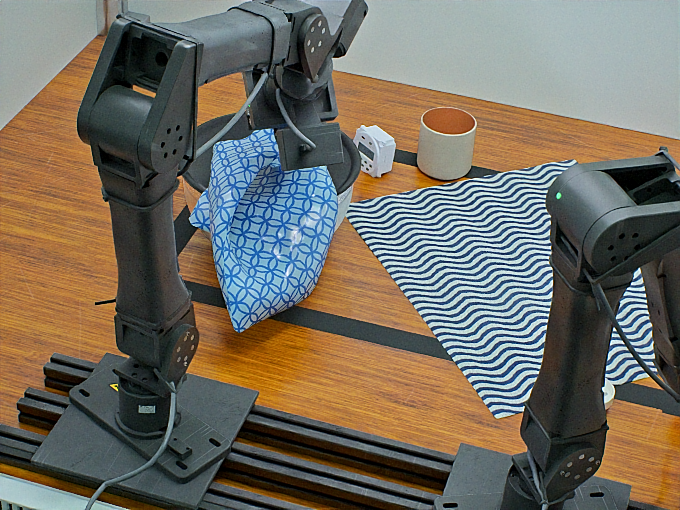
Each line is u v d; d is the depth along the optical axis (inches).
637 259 45.71
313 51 56.25
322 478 56.82
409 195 76.30
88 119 49.00
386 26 84.65
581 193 45.82
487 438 61.03
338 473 57.11
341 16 57.82
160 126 47.96
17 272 68.80
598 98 83.05
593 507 55.46
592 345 48.44
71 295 67.56
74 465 56.28
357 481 56.84
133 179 49.42
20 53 79.75
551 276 70.96
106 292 67.91
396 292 69.22
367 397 62.77
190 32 49.54
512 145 81.32
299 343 65.59
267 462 57.68
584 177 46.27
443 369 64.64
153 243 51.72
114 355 61.95
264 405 61.96
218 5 87.40
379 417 61.74
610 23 80.11
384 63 86.15
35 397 59.92
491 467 57.55
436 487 58.19
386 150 76.83
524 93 84.37
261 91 62.40
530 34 82.04
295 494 57.32
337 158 60.00
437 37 84.02
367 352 65.33
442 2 82.61
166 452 56.64
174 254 53.26
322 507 57.13
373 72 86.75
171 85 47.80
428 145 76.63
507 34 82.50
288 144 59.43
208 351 64.74
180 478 55.62
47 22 82.22
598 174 46.41
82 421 58.40
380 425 61.33
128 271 53.14
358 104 84.19
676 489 59.09
